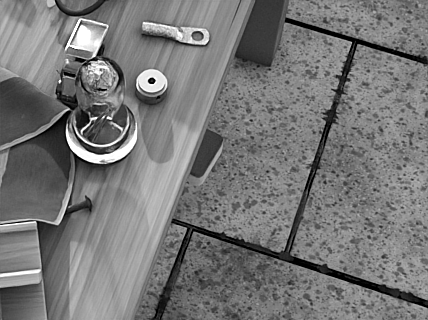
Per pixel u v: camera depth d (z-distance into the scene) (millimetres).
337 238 1656
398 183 1697
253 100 1756
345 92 1766
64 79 898
